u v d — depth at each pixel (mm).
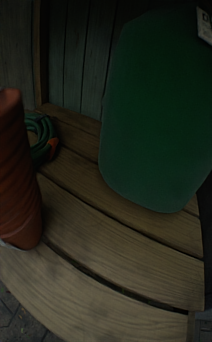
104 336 138
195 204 354
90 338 133
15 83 490
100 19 346
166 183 230
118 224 273
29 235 165
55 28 406
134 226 282
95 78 484
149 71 151
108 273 206
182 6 100
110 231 260
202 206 404
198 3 102
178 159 196
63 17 370
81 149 409
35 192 156
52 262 197
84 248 227
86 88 523
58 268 193
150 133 192
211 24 92
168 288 197
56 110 563
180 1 221
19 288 151
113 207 298
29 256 190
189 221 308
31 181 140
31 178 142
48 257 200
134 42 144
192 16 102
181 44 114
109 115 221
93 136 469
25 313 247
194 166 190
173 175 216
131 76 167
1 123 75
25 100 598
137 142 210
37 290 160
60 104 617
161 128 180
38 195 169
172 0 230
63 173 332
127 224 289
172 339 135
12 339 186
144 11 285
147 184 247
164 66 138
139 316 163
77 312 155
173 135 178
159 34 121
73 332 134
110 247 238
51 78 553
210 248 285
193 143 172
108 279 202
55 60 493
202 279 207
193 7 97
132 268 218
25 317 240
